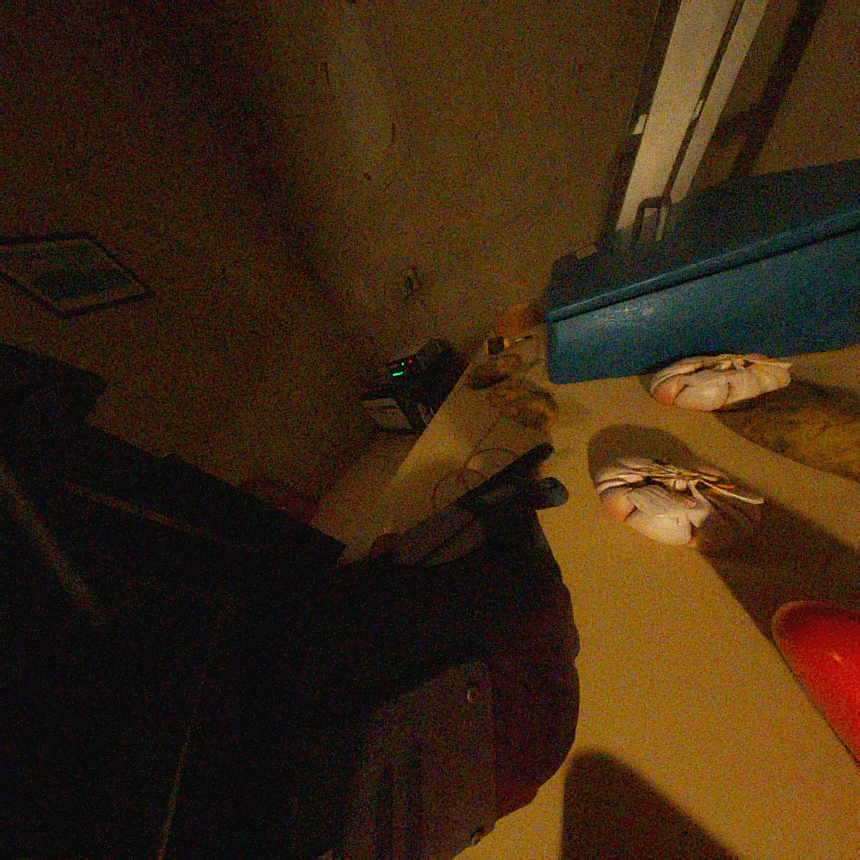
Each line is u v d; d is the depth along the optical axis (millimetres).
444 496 196
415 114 691
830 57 215
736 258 125
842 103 202
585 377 218
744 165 323
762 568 87
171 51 913
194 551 333
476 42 549
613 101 515
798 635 53
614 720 78
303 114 840
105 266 816
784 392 131
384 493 240
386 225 984
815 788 57
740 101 340
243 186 1140
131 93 848
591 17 461
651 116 288
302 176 1015
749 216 142
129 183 854
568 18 473
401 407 1373
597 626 96
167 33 873
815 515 91
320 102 788
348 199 985
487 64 563
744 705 69
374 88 695
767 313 136
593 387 212
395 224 961
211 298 1061
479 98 608
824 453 91
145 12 859
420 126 705
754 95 311
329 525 1306
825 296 122
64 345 762
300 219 1192
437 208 841
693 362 149
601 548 116
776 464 109
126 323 865
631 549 110
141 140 872
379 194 907
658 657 83
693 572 95
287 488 1356
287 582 445
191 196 991
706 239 146
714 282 136
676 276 141
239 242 1137
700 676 76
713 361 139
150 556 293
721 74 252
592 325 183
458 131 671
